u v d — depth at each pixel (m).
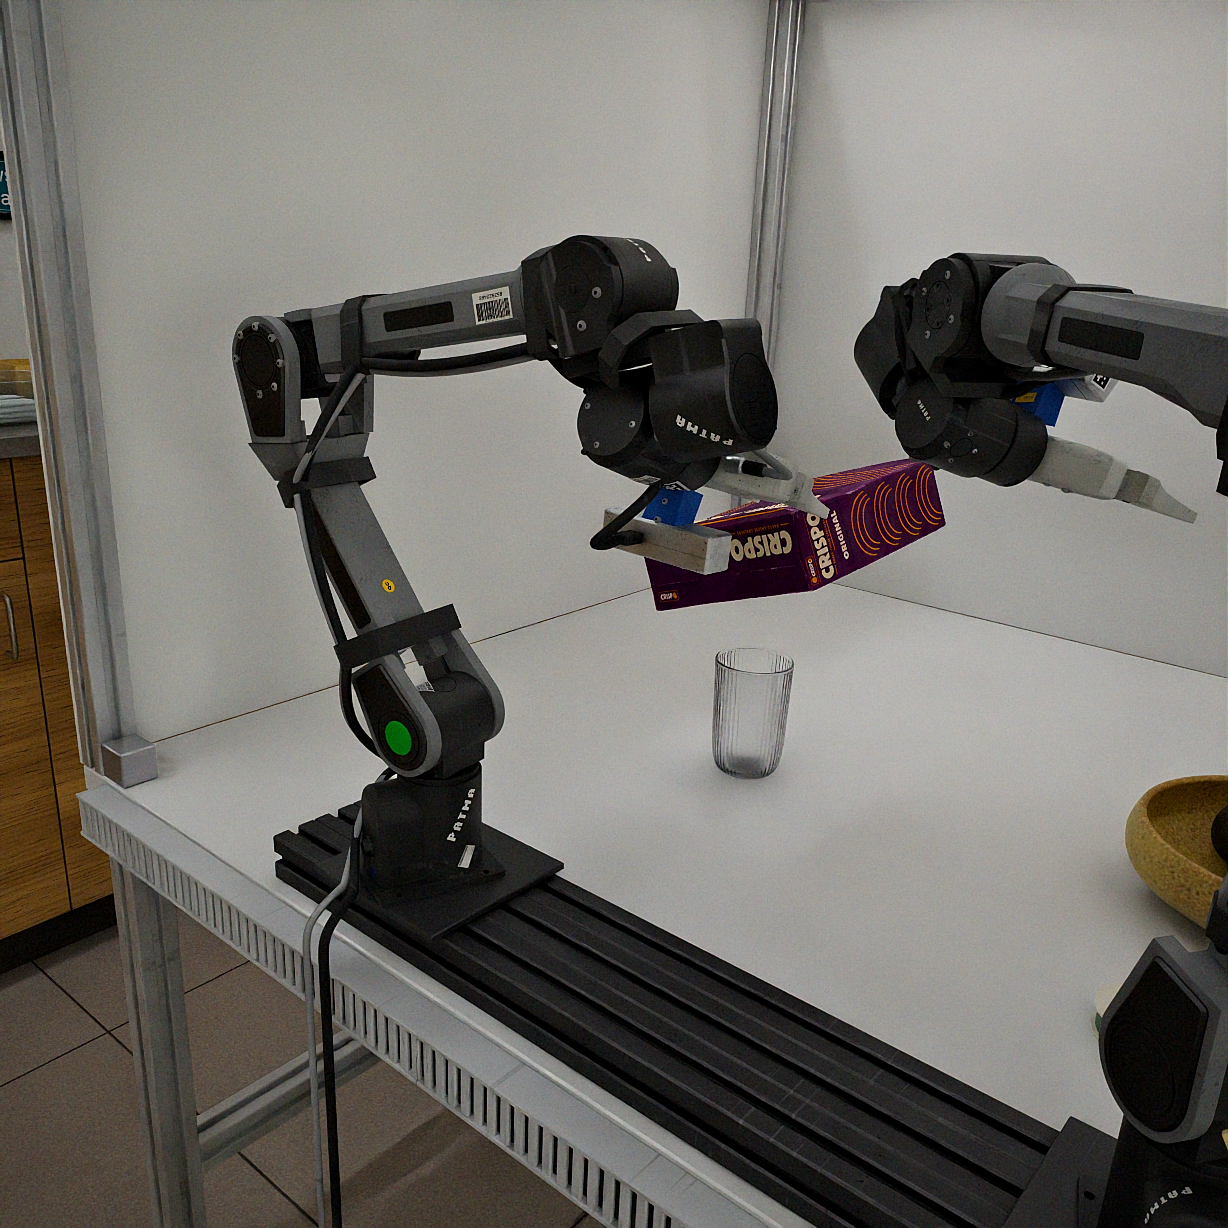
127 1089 1.636
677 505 0.707
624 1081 0.683
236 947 0.894
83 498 0.994
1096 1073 0.731
